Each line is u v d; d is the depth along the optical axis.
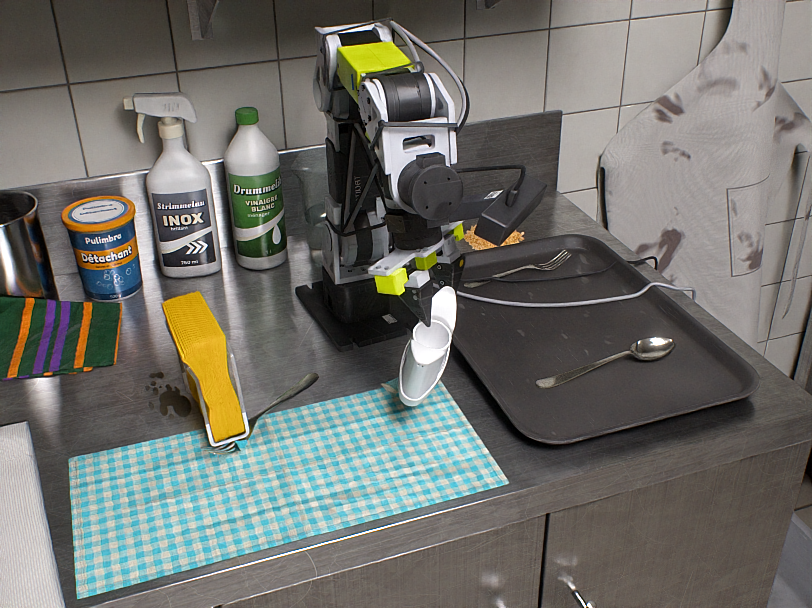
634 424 1.059
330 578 0.967
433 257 1.013
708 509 1.136
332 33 1.055
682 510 1.119
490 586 1.065
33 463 1.046
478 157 1.581
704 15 1.612
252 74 1.390
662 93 1.661
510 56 1.522
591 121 1.638
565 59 1.559
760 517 1.184
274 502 0.987
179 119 1.385
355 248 1.215
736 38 1.575
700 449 1.068
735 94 1.613
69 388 1.173
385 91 0.938
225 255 1.476
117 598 0.879
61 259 1.416
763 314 2.042
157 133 1.384
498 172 1.609
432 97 0.956
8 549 0.928
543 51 1.538
